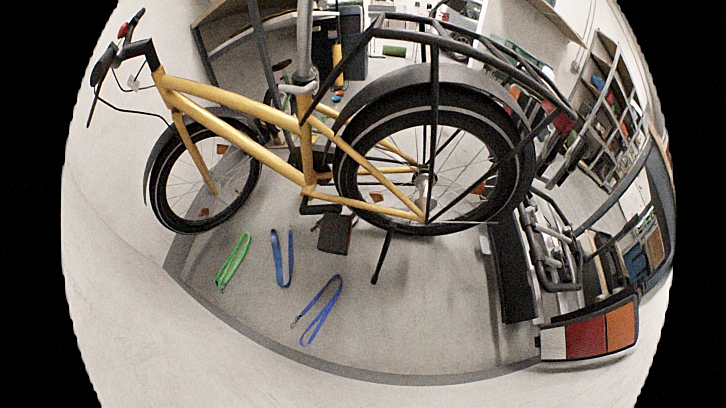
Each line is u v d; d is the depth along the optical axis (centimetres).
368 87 20.3
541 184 83.0
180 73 31.4
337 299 50.8
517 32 78.7
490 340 41.8
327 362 39.3
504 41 76.7
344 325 46.8
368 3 361.1
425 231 58.1
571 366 12.7
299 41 14.3
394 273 55.3
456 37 253.3
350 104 22.2
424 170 38.6
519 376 22.7
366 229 63.7
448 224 51.7
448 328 45.5
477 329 44.3
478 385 25.1
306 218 65.9
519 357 36.5
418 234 59.2
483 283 52.2
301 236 61.8
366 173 44.1
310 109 21.7
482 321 45.4
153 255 33.3
